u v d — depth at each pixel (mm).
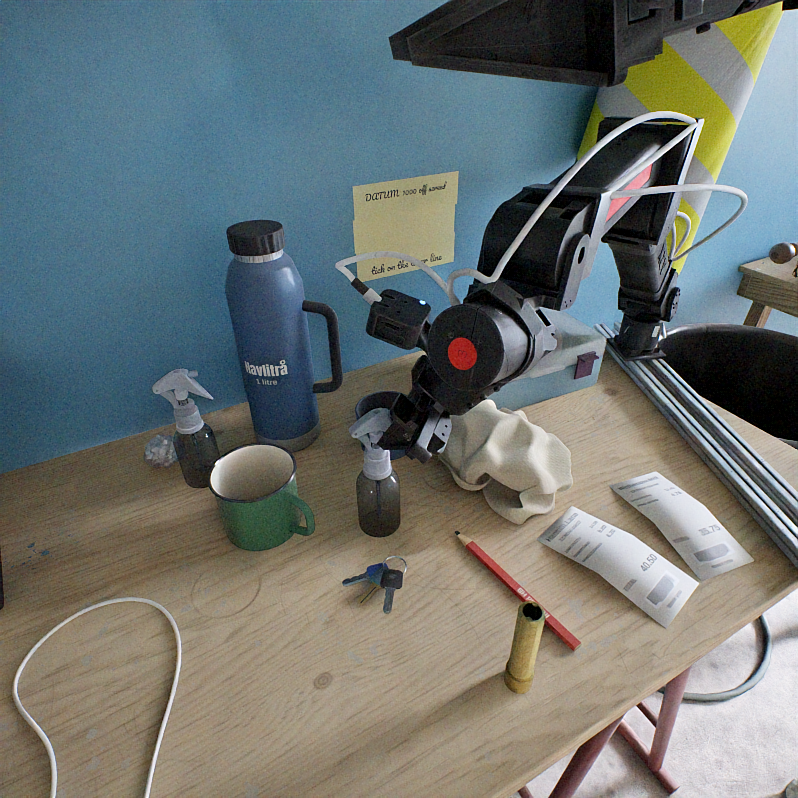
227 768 419
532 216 389
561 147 916
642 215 570
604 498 650
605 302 1178
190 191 672
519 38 224
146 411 787
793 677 1261
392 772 415
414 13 697
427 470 696
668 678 484
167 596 547
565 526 612
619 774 1104
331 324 648
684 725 1179
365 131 741
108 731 443
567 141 916
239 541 583
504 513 622
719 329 1181
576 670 478
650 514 615
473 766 418
